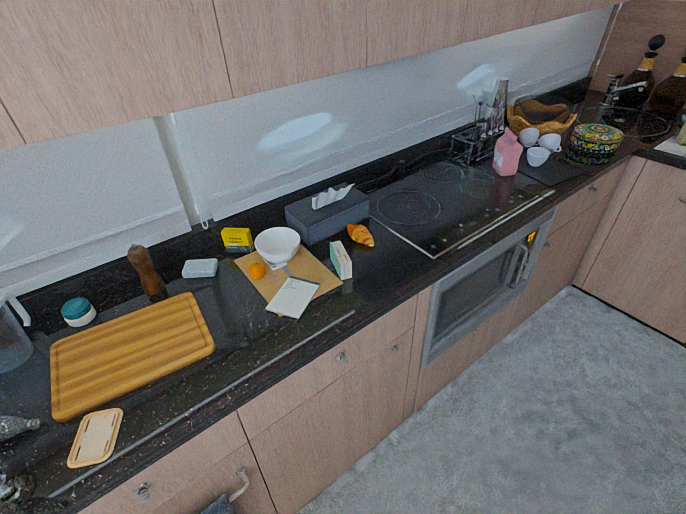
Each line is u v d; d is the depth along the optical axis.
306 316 1.033
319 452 1.297
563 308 2.230
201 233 1.234
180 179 1.158
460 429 1.702
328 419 1.217
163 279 1.162
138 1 0.707
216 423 0.874
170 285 1.141
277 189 1.346
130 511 0.841
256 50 0.874
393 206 1.434
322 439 1.262
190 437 0.821
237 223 1.299
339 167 1.475
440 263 1.186
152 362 0.912
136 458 0.763
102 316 1.054
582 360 1.959
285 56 0.921
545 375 1.898
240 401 0.864
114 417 0.830
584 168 1.628
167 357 0.922
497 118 1.754
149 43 0.747
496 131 1.776
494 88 1.721
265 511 1.260
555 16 1.507
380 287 1.111
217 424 0.878
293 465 1.223
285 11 0.872
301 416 1.100
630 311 2.112
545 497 1.496
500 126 1.799
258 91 0.922
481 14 1.256
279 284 1.126
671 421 1.716
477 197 1.467
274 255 1.129
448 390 1.845
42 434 0.808
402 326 1.217
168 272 1.186
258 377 0.893
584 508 1.467
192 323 1.002
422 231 1.308
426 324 1.332
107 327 1.000
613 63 2.263
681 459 1.595
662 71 2.111
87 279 1.087
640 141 1.811
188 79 0.817
